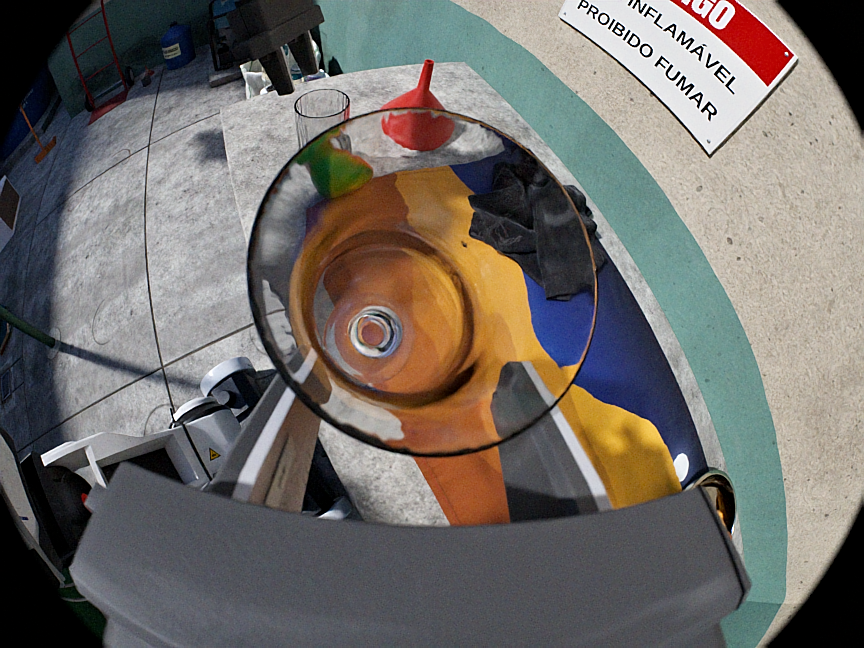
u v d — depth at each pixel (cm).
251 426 5.9
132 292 103.7
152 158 126.3
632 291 44.5
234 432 50.5
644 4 22.4
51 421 72.0
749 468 33.6
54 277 91.8
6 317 47.7
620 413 37.3
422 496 30.1
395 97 49.0
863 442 11.7
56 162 108.8
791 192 19.6
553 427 7.0
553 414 7.4
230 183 130.2
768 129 18.9
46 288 88.5
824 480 18.2
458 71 56.1
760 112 18.7
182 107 142.3
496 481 31.8
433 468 31.2
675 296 41.9
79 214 105.6
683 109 27.8
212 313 110.1
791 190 19.5
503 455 8.7
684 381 41.4
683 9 18.5
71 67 80.8
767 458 30.1
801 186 18.0
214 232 120.8
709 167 29.1
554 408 7.7
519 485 7.2
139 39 119.1
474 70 57.6
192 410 47.7
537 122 51.6
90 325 93.3
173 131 134.8
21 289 80.7
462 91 53.3
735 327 33.4
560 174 49.8
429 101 42.2
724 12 14.0
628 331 41.7
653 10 22.0
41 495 13.0
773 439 29.0
